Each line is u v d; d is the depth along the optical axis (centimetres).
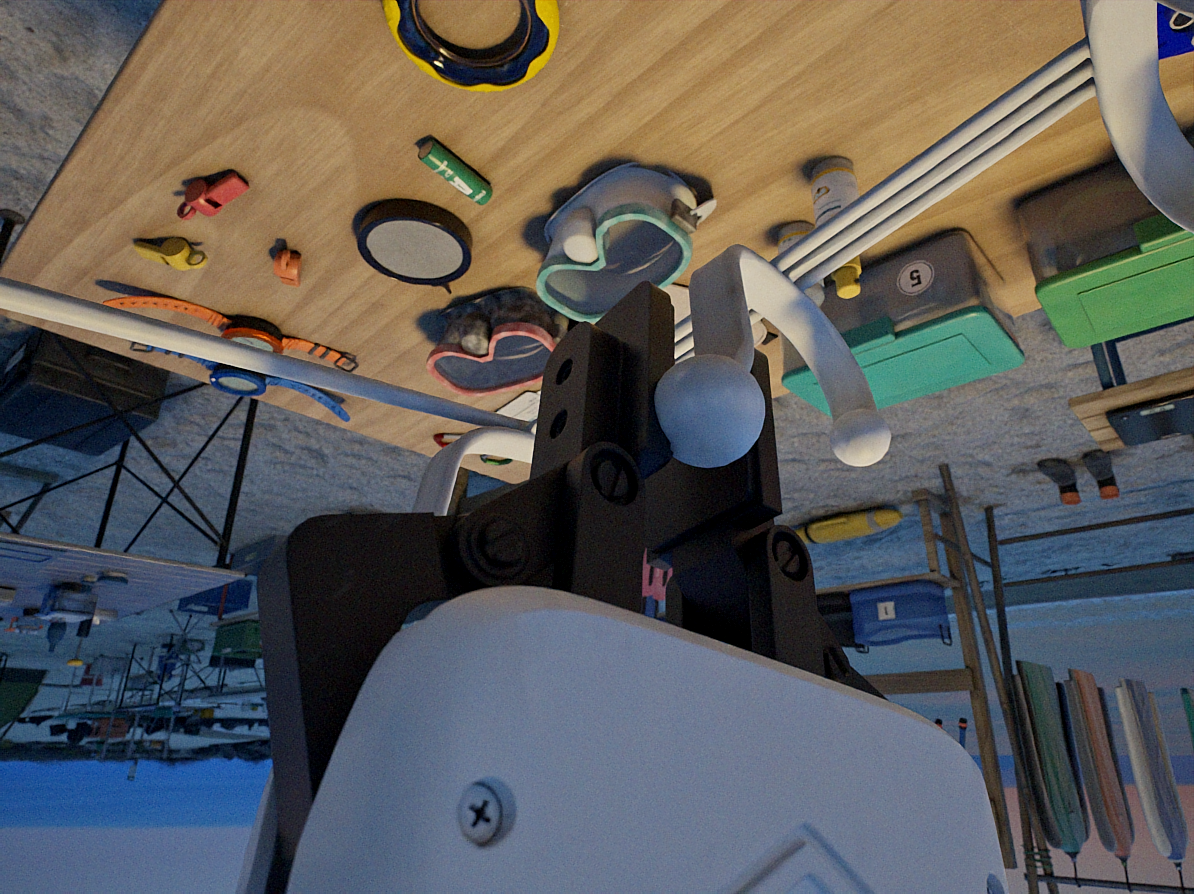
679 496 14.8
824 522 388.5
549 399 13.9
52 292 14.6
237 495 199.2
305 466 331.2
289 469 334.8
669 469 15.5
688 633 9.3
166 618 699.1
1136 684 288.7
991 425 289.2
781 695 9.5
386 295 77.3
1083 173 60.9
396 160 59.8
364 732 7.2
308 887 6.7
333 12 47.9
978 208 64.8
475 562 9.9
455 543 10.0
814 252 20.7
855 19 48.2
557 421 13.4
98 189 62.9
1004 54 50.6
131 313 15.8
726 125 56.4
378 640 8.9
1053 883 292.6
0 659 923.3
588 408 12.6
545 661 7.6
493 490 306.1
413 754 6.7
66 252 70.8
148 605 226.5
